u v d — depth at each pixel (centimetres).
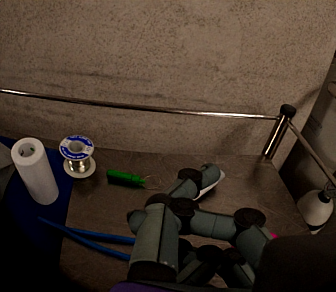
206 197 26.4
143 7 28.5
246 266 9.2
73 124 34.8
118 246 16.8
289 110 32.7
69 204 19.2
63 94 31.7
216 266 9.3
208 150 43.8
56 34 26.9
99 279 12.2
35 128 33.3
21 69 27.4
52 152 25.0
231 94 38.4
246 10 31.7
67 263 12.3
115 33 29.4
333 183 21.4
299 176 60.1
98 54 30.2
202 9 30.4
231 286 7.9
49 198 17.4
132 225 8.2
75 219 17.7
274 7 32.2
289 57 37.1
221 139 43.0
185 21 30.8
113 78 32.6
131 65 32.3
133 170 27.7
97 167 26.1
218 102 38.6
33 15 24.2
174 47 32.4
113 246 16.6
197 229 9.0
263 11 32.2
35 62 27.8
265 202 27.0
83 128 35.6
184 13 30.2
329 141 50.8
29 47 26.3
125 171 27.1
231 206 25.6
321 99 56.2
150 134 39.1
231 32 33.0
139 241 6.9
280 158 50.4
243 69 36.5
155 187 24.7
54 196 18.3
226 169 32.1
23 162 14.2
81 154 22.8
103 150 29.4
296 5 32.6
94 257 14.4
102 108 34.6
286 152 49.8
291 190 62.2
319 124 55.7
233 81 37.2
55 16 25.5
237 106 39.9
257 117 32.8
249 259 7.2
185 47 32.7
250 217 9.3
